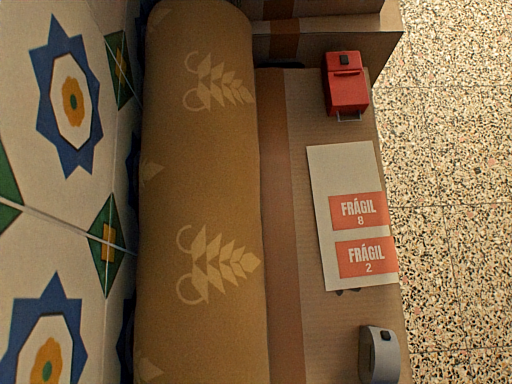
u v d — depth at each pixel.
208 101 0.409
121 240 0.404
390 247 0.518
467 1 1.090
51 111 0.262
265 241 0.518
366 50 0.603
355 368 0.476
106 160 0.368
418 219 0.899
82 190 0.310
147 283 0.374
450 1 1.087
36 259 0.237
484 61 1.032
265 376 0.387
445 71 1.018
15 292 0.213
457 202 0.913
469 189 0.924
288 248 0.516
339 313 0.495
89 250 0.320
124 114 0.430
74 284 0.289
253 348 0.372
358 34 0.565
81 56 0.316
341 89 0.550
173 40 0.432
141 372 0.357
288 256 0.513
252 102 0.465
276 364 0.474
